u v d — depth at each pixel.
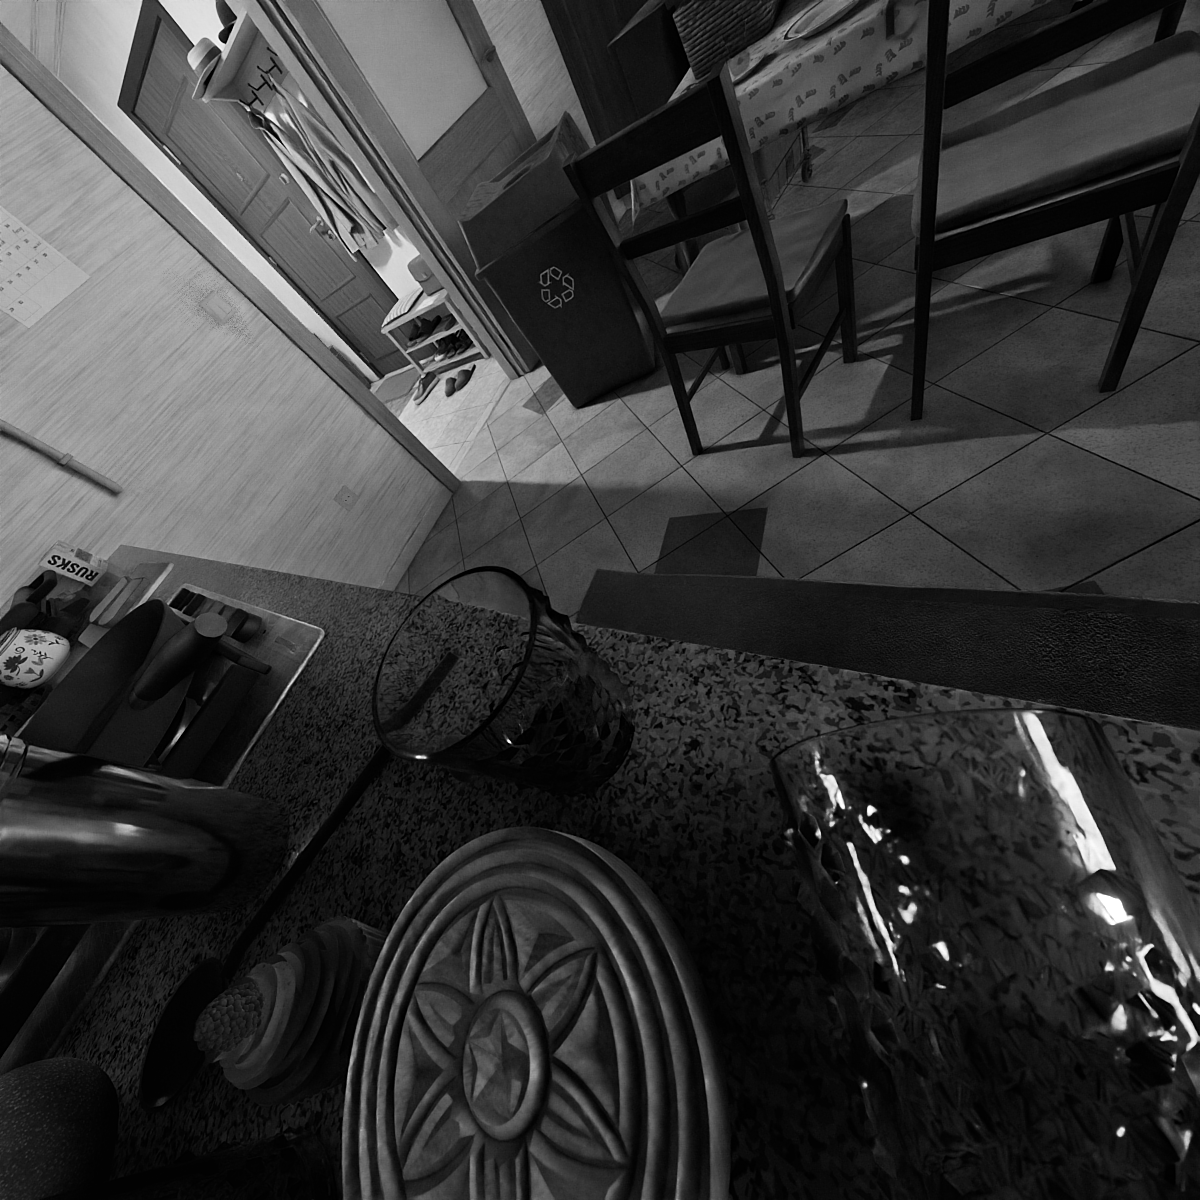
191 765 0.405
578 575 1.623
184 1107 0.247
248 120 2.742
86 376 1.387
